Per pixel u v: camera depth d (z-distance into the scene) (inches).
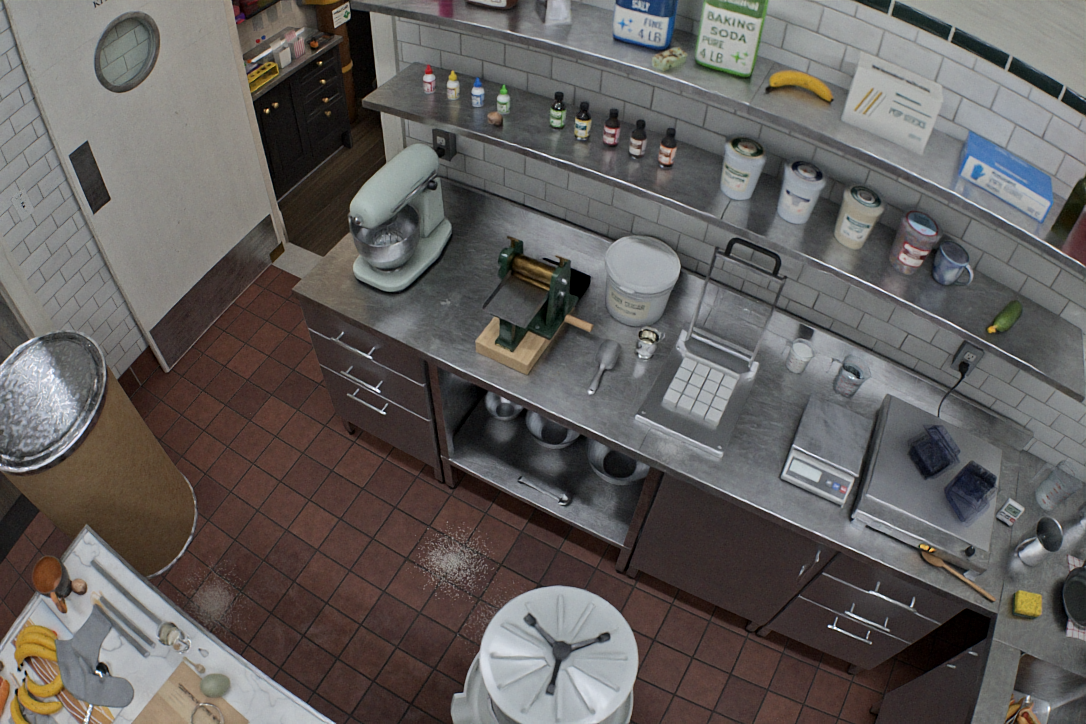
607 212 87.72
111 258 98.62
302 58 132.90
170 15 87.10
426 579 101.70
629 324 84.83
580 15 65.11
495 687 59.08
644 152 71.62
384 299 86.67
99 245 95.64
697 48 58.37
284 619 96.48
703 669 93.89
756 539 76.31
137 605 61.31
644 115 74.47
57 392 76.51
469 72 81.58
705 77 58.27
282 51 127.94
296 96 137.59
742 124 69.01
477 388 106.94
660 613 99.23
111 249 97.87
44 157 80.96
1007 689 56.66
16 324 129.31
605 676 59.73
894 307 74.62
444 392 90.83
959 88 52.62
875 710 86.14
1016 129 51.67
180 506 99.59
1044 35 43.51
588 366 81.28
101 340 106.82
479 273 89.63
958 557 64.40
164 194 104.06
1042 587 63.53
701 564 86.73
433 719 88.91
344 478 111.37
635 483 101.23
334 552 103.55
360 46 164.45
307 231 145.86
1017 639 60.04
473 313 85.60
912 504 67.97
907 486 69.31
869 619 76.70
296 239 144.35
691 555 86.28
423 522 107.35
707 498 75.28
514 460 103.07
